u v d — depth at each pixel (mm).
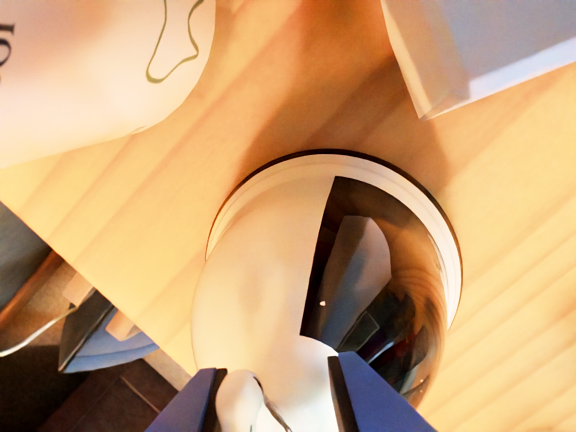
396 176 159
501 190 161
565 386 174
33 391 1154
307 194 139
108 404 956
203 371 98
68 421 868
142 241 183
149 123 140
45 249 923
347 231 123
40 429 824
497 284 169
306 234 122
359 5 154
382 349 111
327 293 111
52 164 181
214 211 176
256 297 114
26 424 1179
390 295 116
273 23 159
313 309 109
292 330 107
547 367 173
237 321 114
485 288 169
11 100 73
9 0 65
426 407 183
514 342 172
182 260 183
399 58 125
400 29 71
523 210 162
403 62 108
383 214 136
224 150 171
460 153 160
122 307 191
